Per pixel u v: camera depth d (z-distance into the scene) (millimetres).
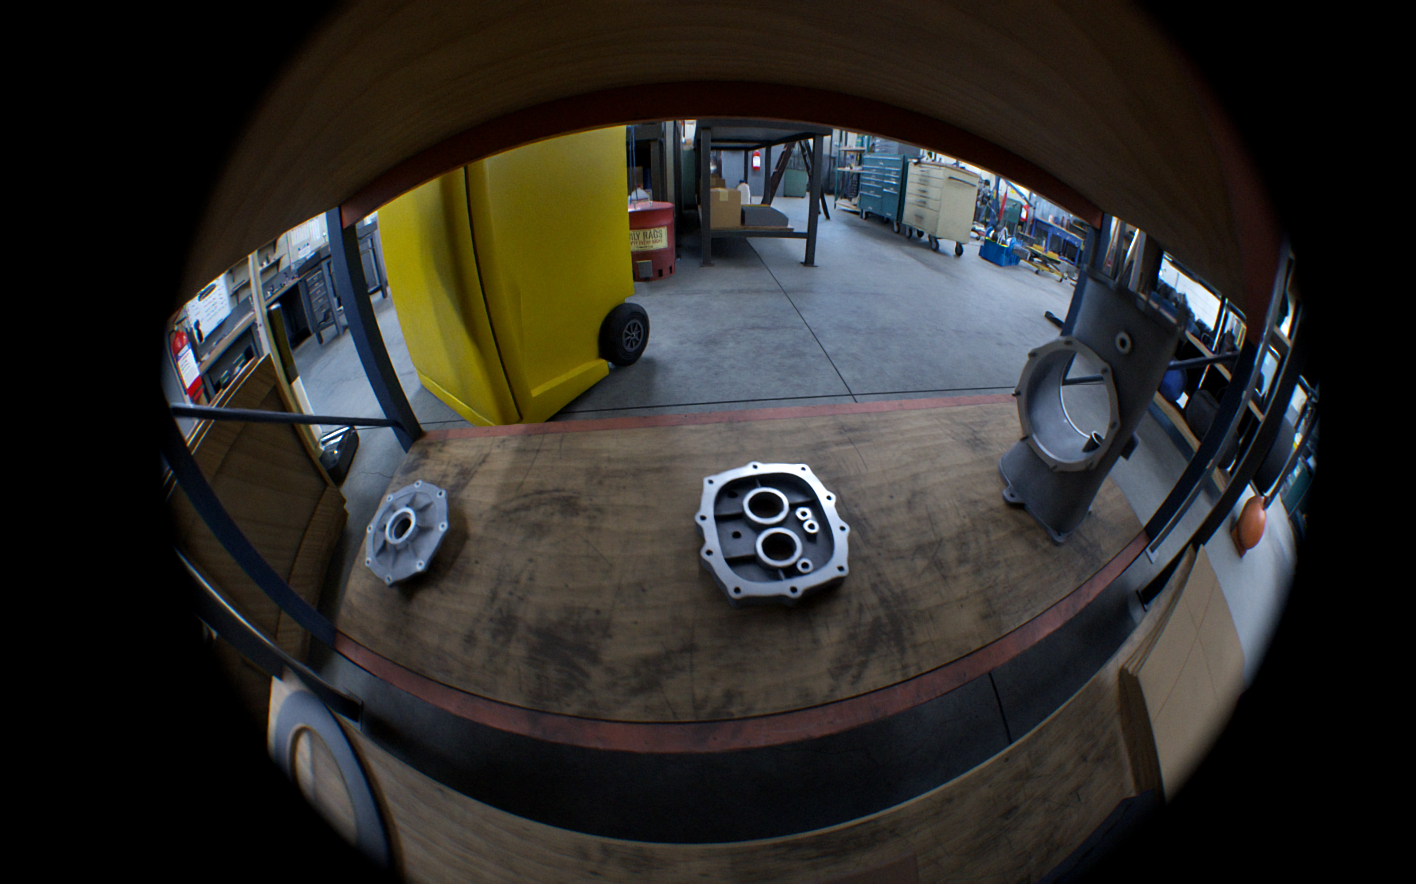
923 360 1216
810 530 486
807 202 5910
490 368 661
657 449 639
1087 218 465
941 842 98
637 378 1077
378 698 240
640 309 1083
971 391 1067
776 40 193
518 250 642
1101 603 424
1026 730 281
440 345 716
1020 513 508
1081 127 136
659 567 458
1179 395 802
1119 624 359
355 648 224
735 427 690
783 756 345
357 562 349
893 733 355
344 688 196
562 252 776
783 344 1262
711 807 274
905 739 342
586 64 213
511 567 430
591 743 259
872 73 247
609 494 554
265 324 270
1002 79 141
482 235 533
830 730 286
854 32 152
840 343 1285
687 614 406
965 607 390
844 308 1567
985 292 2088
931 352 1271
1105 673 180
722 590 431
